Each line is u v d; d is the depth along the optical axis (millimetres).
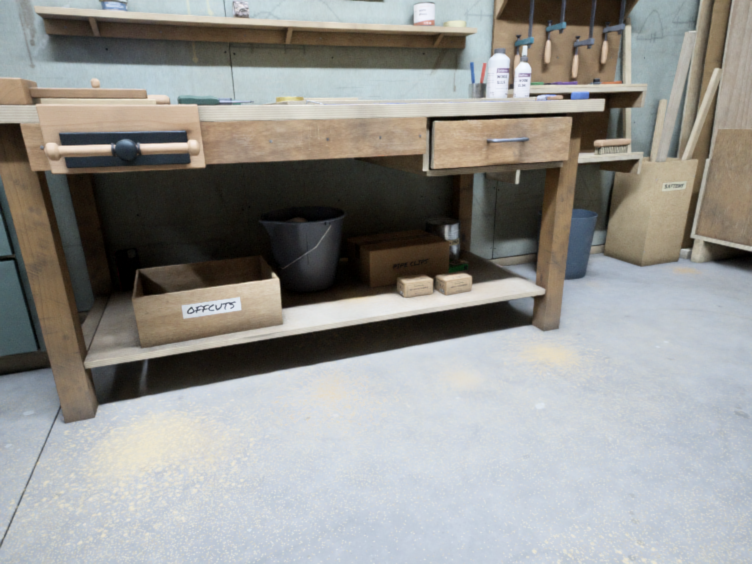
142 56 1810
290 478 1128
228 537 977
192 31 1819
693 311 2005
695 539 958
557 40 2327
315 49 1999
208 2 1830
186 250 2058
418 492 1078
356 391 1473
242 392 1482
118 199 1918
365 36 2027
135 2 1758
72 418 1356
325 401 1425
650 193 2470
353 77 2081
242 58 1920
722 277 2393
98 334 1505
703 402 1392
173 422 1346
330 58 2028
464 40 2173
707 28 2545
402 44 2087
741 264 2580
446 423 1313
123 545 968
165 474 1152
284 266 1773
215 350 1753
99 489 1113
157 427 1326
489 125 1476
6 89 1085
